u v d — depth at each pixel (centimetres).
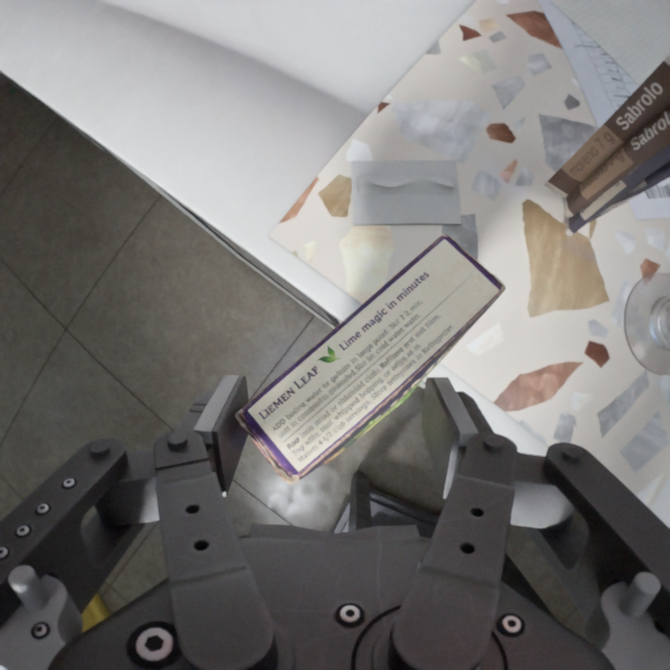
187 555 5.7
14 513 6.6
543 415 22.0
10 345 118.1
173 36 25.6
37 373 116.7
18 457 115.2
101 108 25.5
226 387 12.6
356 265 23.4
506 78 23.7
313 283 23.6
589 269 22.4
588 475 8.0
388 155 23.7
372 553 6.5
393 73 24.2
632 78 23.0
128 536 8.9
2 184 123.3
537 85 23.5
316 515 108.2
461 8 24.4
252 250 23.9
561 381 22.1
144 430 113.0
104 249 117.9
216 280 114.7
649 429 21.4
